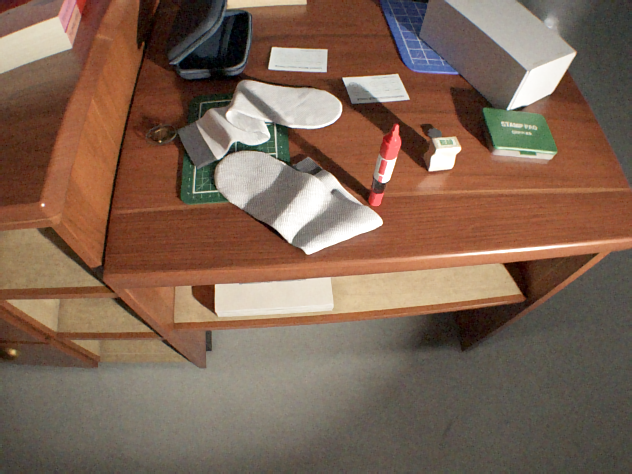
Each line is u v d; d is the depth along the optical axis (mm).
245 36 637
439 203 513
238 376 1143
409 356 1183
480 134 569
